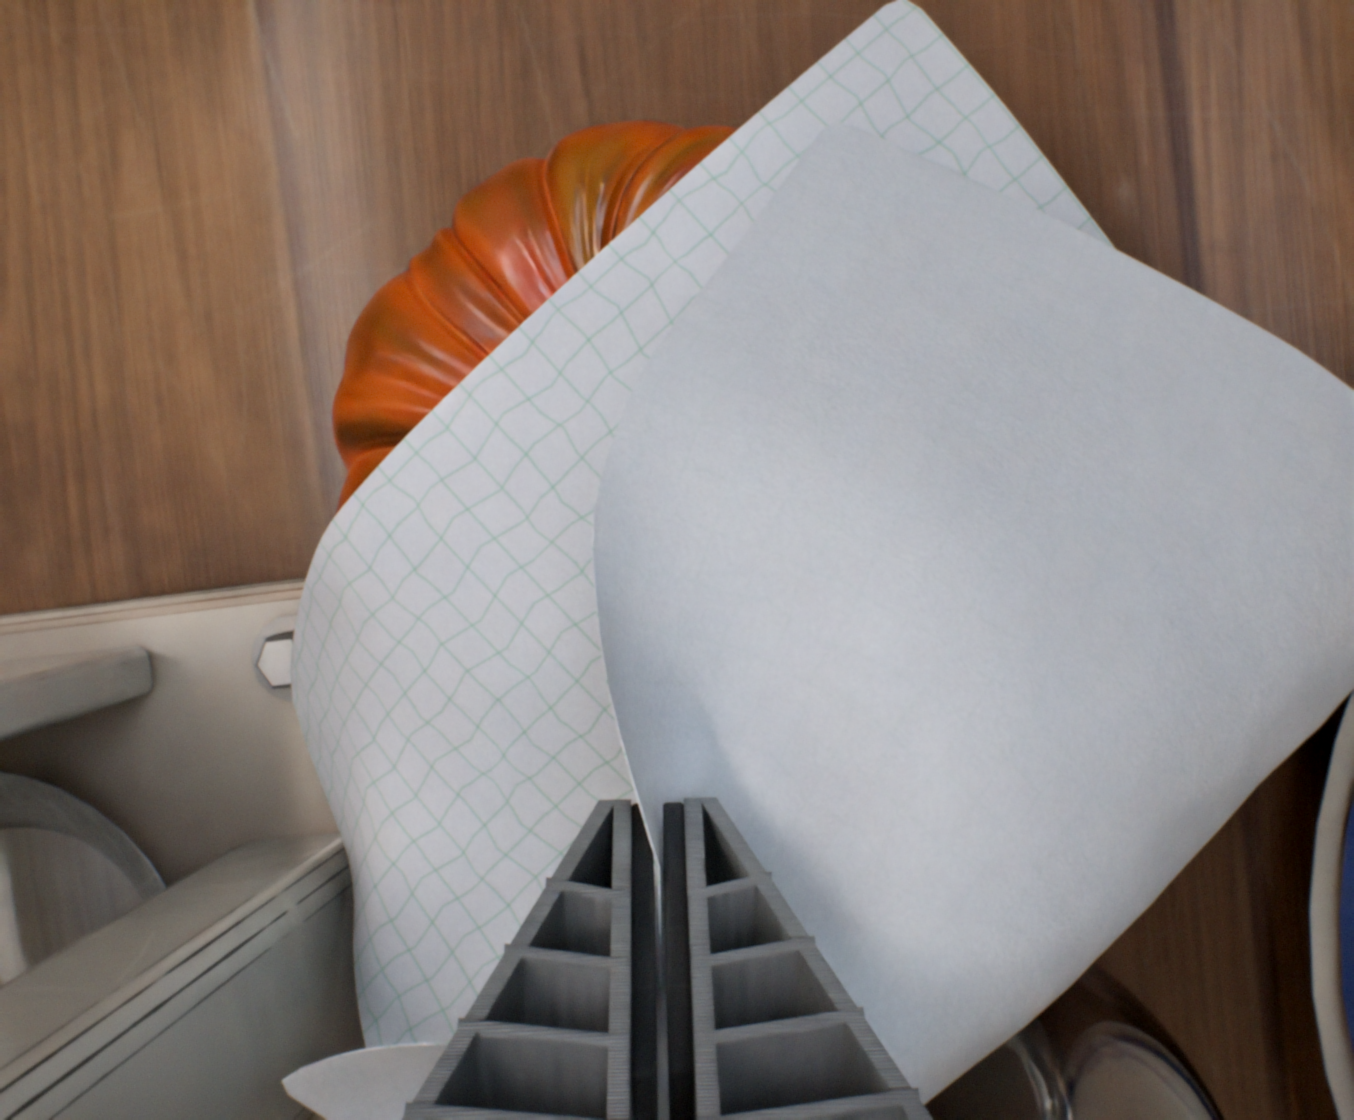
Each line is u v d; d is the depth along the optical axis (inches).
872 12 9.91
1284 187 9.71
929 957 5.75
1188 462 7.00
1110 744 6.23
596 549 5.92
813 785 6.19
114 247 10.61
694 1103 5.24
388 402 8.56
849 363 6.61
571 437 8.30
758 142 8.29
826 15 9.94
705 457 6.19
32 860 10.54
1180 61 9.72
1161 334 7.38
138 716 10.53
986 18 9.83
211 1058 7.69
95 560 10.81
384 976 9.01
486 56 10.21
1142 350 7.28
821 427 6.34
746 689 6.27
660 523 6.11
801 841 6.18
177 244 10.56
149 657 10.49
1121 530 6.61
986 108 8.48
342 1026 9.28
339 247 10.43
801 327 6.68
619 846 5.94
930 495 6.29
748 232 7.01
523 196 8.49
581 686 8.45
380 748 8.99
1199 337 7.44
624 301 8.26
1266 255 9.76
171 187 10.53
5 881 10.57
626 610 5.99
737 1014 5.51
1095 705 6.22
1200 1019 10.19
